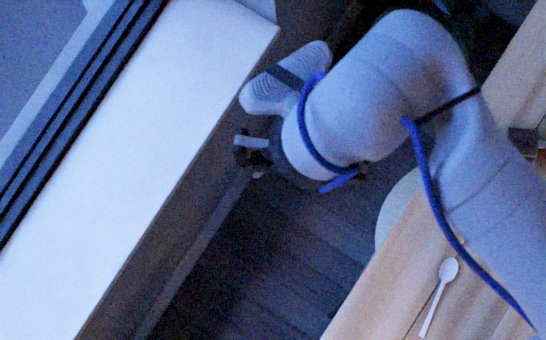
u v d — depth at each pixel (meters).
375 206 2.490
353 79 0.585
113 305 2.026
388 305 1.400
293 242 2.488
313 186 0.814
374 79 0.583
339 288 2.473
